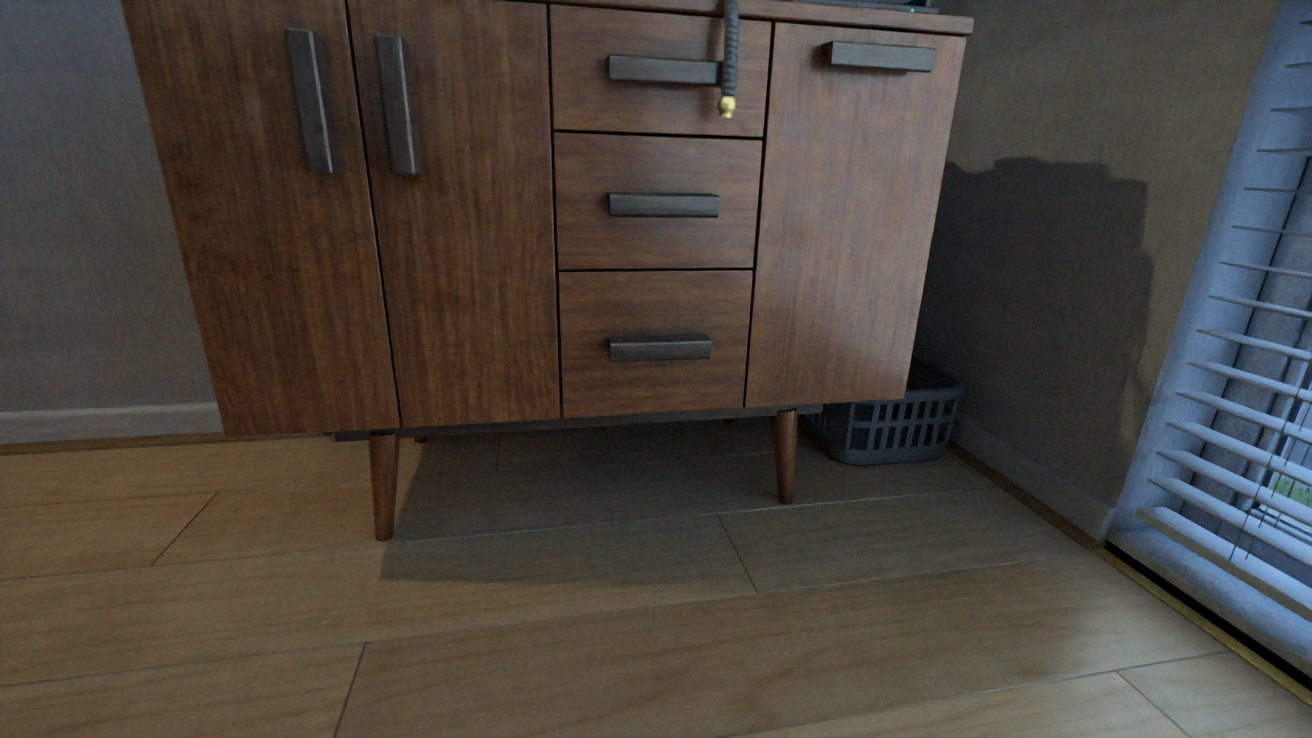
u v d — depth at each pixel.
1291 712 0.643
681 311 0.790
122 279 1.052
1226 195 0.742
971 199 1.152
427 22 0.627
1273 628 0.714
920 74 0.750
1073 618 0.768
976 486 1.076
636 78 0.658
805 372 0.858
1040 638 0.734
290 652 0.681
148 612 0.732
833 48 0.689
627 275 0.759
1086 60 0.903
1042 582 0.833
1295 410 0.808
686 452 1.167
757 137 0.746
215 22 0.592
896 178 0.789
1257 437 0.819
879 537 0.921
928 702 0.643
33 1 0.908
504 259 0.722
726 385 0.839
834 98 0.738
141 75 0.594
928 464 1.149
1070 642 0.729
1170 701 0.652
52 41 0.928
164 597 0.757
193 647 0.683
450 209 0.692
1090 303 0.914
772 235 0.780
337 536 0.885
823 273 0.813
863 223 0.800
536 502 0.986
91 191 1.001
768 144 0.740
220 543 0.862
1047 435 1.003
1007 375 1.083
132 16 0.578
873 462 1.133
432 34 0.632
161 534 0.877
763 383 0.850
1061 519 0.961
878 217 0.802
